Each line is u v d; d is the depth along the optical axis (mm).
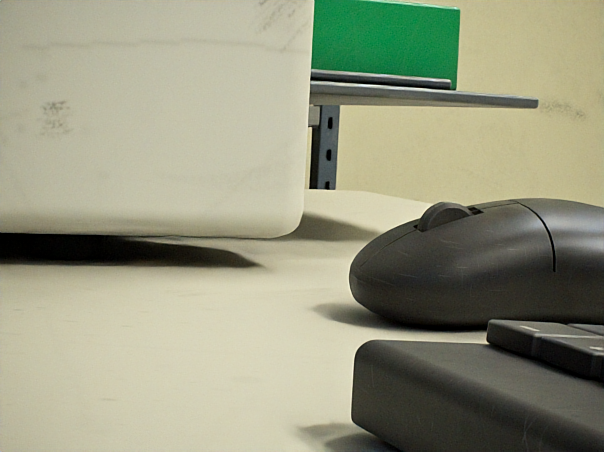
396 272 358
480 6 2418
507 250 357
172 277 448
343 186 2352
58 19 442
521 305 359
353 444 225
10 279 416
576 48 2502
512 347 230
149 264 482
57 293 391
